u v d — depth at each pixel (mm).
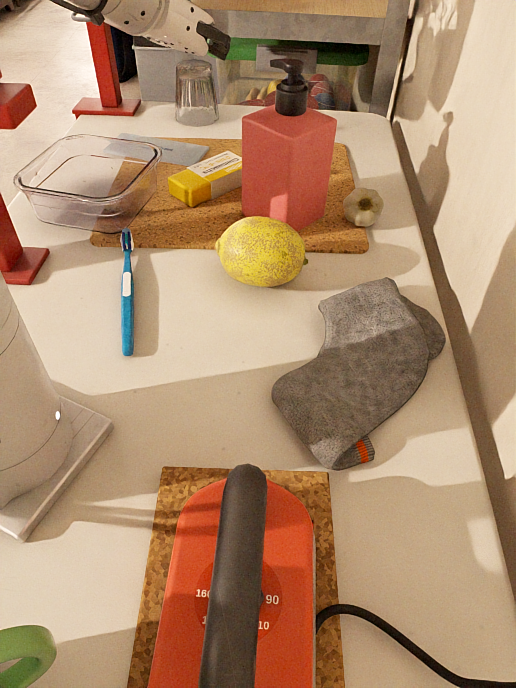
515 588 362
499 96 451
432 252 630
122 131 786
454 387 442
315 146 522
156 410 418
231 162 655
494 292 440
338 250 571
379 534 349
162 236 583
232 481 254
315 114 521
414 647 291
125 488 369
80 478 374
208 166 646
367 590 323
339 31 809
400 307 472
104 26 737
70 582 322
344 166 711
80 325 485
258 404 425
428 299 523
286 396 401
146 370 448
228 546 228
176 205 630
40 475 349
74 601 314
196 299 515
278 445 398
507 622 310
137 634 295
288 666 248
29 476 341
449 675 279
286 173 519
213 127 802
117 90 819
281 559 285
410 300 521
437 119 641
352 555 339
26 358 299
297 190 543
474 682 271
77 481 372
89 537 343
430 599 320
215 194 638
